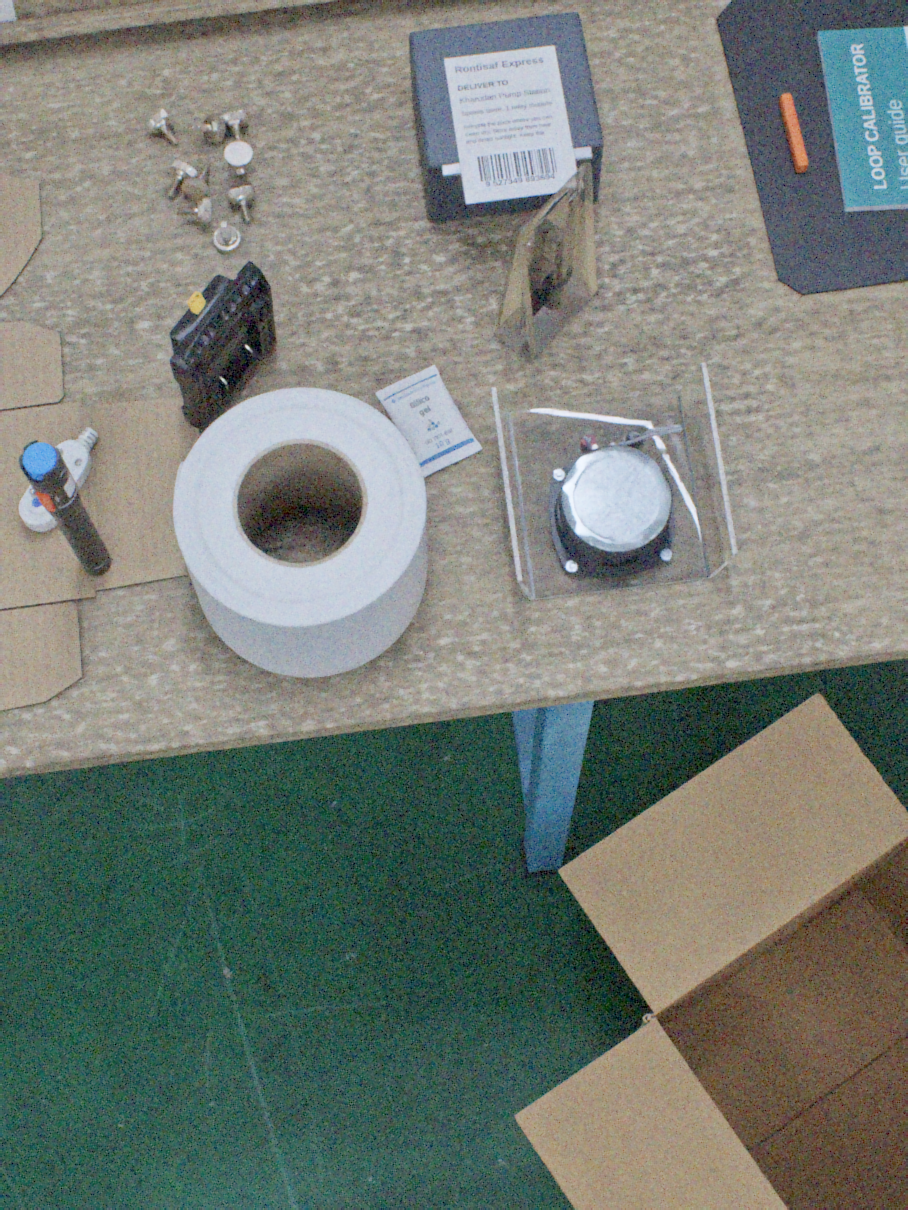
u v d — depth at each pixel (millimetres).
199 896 1961
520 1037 1908
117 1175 1870
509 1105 1887
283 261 1300
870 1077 1881
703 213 1306
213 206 1315
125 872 1971
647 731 2011
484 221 1307
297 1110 1888
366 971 1933
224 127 1319
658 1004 1623
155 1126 1885
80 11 1340
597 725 2014
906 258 1289
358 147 1329
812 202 1304
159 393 1268
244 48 1358
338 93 1344
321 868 1969
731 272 1291
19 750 1189
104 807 1994
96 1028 1918
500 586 1219
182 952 1943
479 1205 1855
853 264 1288
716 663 1199
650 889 1653
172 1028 1917
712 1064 1888
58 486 1081
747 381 1264
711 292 1286
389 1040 1910
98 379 1273
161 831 1985
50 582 1222
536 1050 1904
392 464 1133
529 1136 1568
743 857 1662
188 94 1346
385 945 1942
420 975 1931
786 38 1350
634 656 1202
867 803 1676
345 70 1350
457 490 1241
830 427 1251
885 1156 1855
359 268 1297
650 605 1213
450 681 1198
